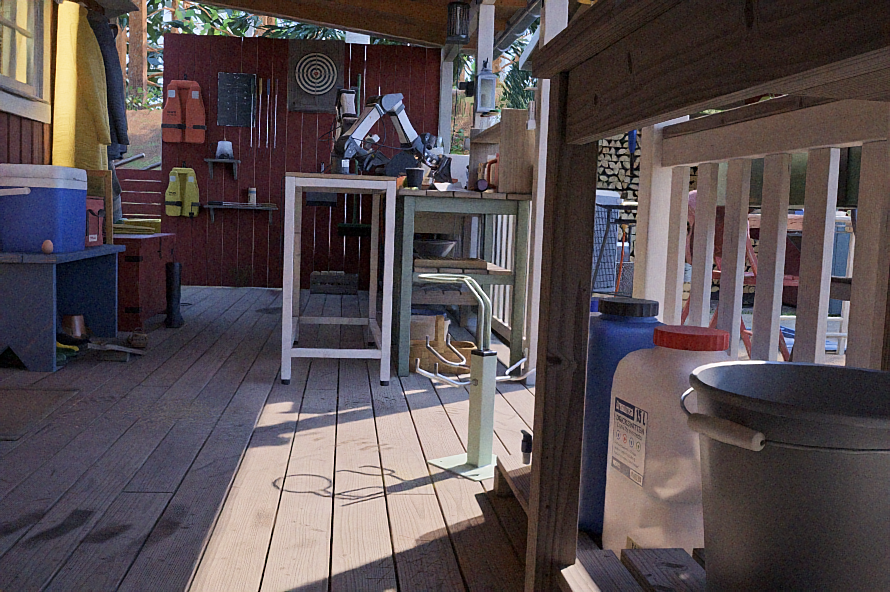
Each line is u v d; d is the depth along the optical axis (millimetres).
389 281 3274
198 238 6963
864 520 739
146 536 1718
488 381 2258
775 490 770
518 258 3520
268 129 6942
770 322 1572
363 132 3464
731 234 1743
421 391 3240
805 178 1588
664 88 673
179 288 4620
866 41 407
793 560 769
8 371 3286
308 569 1591
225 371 3475
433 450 2435
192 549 1659
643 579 1000
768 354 1576
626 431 1366
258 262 7034
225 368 3539
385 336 3292
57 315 3792
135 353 3657
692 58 619
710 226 1862
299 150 6985
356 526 1821
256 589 1497
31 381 3124
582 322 1002
